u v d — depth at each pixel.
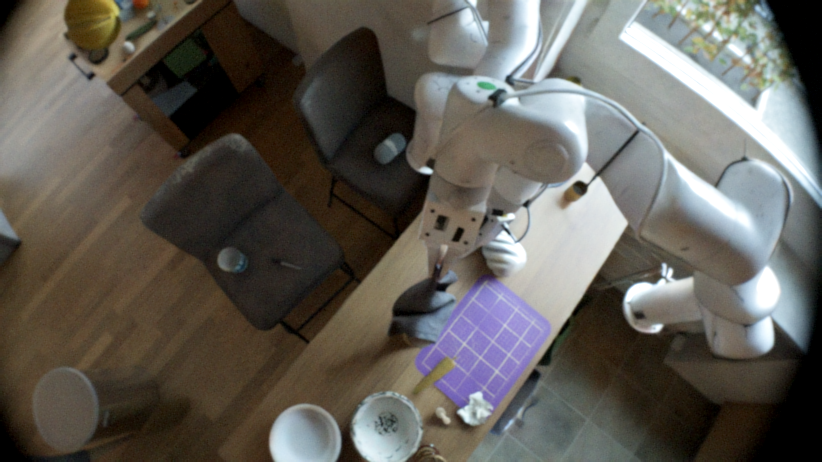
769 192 0.350
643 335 1.934
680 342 1.707
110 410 1.446
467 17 0.707
